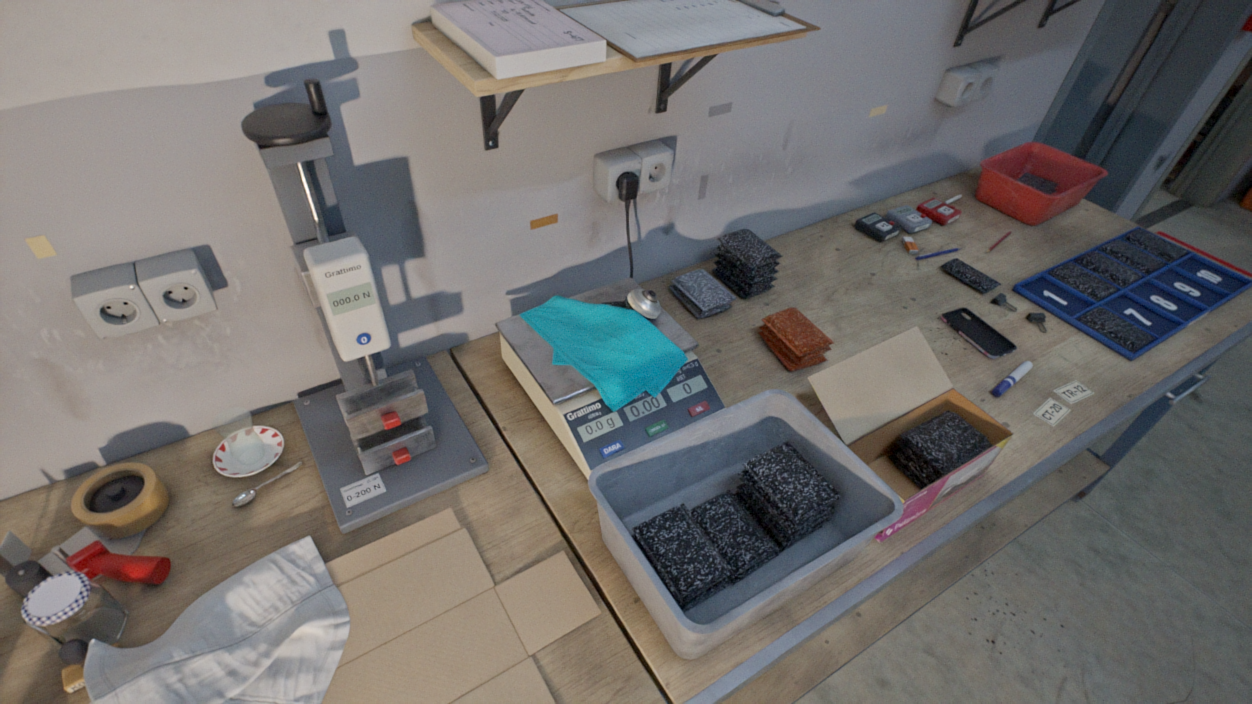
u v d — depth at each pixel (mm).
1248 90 3339
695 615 921
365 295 866
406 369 1217
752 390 1252
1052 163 1871
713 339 1353
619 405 1106
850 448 1031
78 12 717
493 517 1022
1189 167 3637
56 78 741
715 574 880
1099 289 1506
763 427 1095
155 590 913
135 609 893
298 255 887
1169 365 1366
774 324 1308
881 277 1543
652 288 1468
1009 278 1566
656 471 999
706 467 1072
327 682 834
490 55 764
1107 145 2770
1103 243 1666
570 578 949
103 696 740
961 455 1055
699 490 1075
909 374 1100
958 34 1541
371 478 1039
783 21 974
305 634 871
